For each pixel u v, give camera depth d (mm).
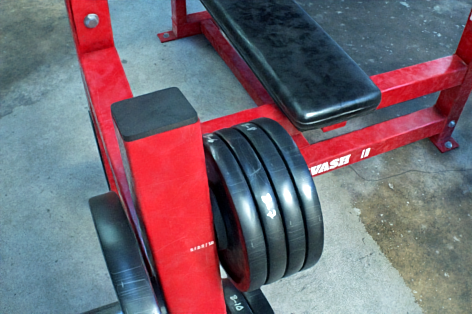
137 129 456
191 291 590
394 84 1447
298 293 1392
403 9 2453
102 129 846
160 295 606
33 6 2401
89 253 1459
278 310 1355
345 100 1291
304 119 1260
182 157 483
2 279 1383
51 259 1438
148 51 2136
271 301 1374
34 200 1583
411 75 1480
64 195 1602
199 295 599
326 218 1569
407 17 2401
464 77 1553
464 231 1540
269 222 509
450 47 2241
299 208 520
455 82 1556
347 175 1691
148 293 485
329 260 1466
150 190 488
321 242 542
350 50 2181
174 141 470
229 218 549
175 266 557
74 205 1576
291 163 527
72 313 1326
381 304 1369
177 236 534
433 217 1577
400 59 2153
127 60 2091
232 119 1325
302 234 526
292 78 1340
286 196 516
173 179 492
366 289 1401
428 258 1472
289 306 1364
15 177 1646
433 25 2365
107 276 1410
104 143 840
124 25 2274
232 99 1934
